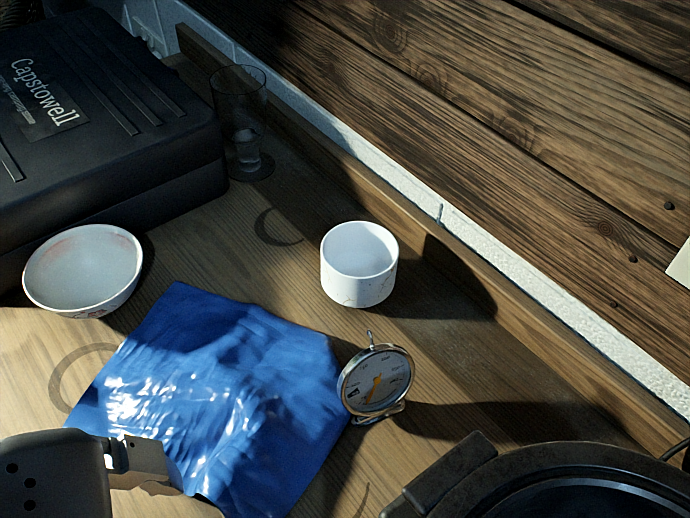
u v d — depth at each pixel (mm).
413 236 684
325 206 747
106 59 750
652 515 367
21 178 588
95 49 766
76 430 336
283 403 539
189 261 678
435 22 527
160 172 661
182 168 679
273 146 827
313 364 569
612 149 444
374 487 509
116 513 487
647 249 461
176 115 671
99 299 620
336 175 762
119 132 647
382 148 689
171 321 614
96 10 840
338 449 531
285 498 489
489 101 520
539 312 581
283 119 807
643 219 451
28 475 298
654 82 393
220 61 885
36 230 602
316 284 661
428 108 590
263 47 802
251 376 557
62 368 578
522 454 370
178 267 671
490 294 617
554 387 581
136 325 616
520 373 590
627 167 441
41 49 763
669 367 499
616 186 456
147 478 364
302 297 647
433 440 540
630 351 527
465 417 556
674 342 482
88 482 313
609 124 436
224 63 880
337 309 638
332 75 700
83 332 608
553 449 372
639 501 363
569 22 422
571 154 476
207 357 571
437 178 632
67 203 606
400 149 661
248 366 575
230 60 886
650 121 409
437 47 540
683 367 487
